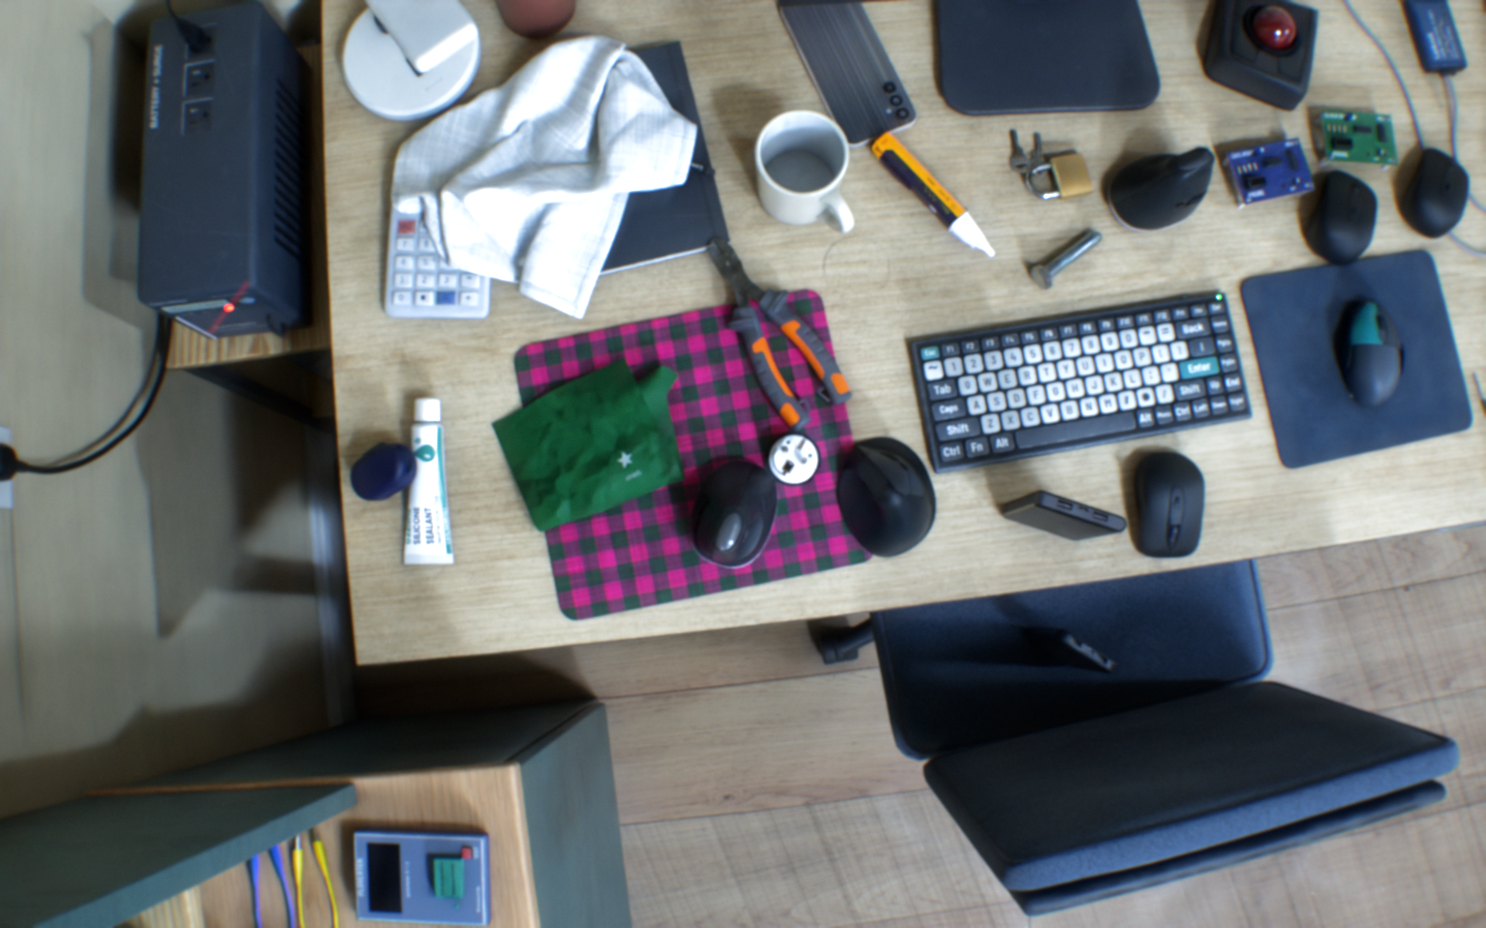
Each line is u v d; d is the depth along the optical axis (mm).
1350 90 1208
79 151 1148
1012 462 1156
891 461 1113
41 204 1065
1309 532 1148
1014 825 1045
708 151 1195
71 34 1133
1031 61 1194
